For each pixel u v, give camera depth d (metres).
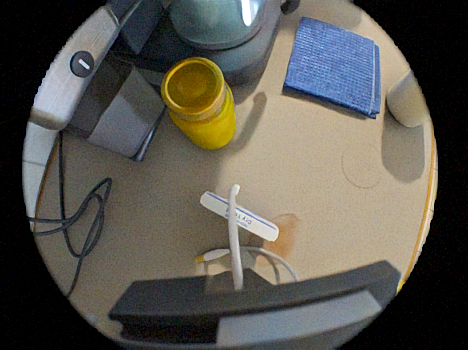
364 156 0.238
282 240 0.231
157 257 0.242
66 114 0.131
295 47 0.259
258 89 0.266
